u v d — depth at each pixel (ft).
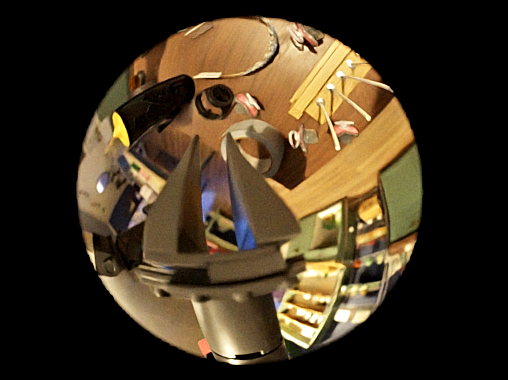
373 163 2.760
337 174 3.994
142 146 6.907
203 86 0.569
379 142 2.104
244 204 0.184
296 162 0.826
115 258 0.290
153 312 2.302
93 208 4.010
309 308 3.445
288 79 0.420
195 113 0.767
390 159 2.114
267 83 0.477
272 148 0.640
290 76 0.401
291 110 0.395
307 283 5.112
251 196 0.192
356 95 0.298
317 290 4.157
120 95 2.387
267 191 0.200
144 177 3.792
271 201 0.191
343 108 0.404
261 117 0.663
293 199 6.200
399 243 0.961
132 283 3.251
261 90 0.523
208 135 0.912
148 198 4.368
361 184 3.675
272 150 0.649
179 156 6.947
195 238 0.219
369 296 1.446
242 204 0.189
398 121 1.025
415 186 0.851
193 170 0.239
